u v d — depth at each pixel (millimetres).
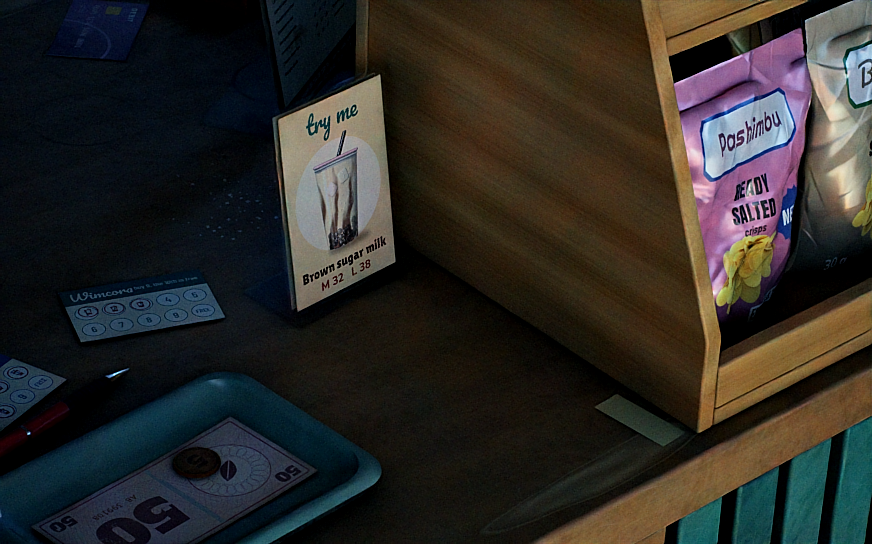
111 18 1822
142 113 1710
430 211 1549
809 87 1460
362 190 1514
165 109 1715
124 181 1635
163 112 1712
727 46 1521
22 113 1704
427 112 1518
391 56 1528
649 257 1406
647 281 1414
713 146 1405
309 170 1478
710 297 1392
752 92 1421
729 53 1524
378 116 1507
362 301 1527
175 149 1671
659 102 1359
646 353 1435
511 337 1501
